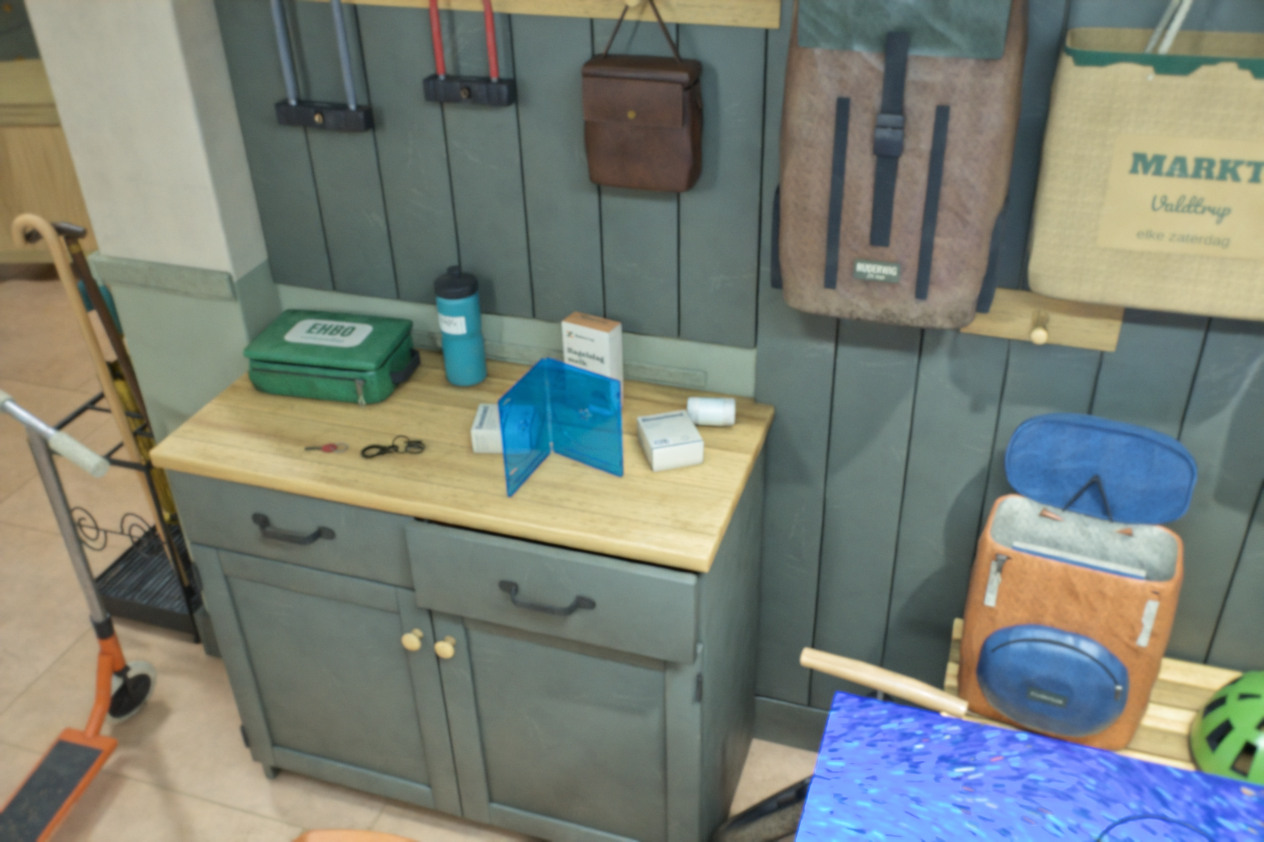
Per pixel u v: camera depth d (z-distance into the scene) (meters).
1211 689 1.886
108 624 2.264
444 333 1.965
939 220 1.480
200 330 2.121
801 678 2.244
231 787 2.301
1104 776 1.347
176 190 1.969
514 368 2.062
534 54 1.748
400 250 2.014
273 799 2.274
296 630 2.016
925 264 1.515
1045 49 1.521
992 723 1.832
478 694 1.952
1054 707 1.712
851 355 1.845
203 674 2.565
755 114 1.689
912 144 1.436
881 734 1.407
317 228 2.045
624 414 1.926
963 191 1.451
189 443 1.883
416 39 1.796
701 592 1.693
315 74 1.884
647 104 1.625
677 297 1.890
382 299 2.105
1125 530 1.726
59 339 3.896
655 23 1.665
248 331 2.097
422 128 1.874
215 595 2.024
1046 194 1.505
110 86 1.898
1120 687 1.664
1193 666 1.925
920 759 1.374
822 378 1.883
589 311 1.957
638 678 1.809
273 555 1.919
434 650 1.917
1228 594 1.858
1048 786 1.337
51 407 3.530
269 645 2.063
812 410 1.921
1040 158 1.541
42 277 4.308
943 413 1.847
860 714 1.435
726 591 1.844
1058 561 1.760
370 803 2.261
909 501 1.954
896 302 1.562
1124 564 1.760
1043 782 1.342
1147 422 1.747
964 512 1.932
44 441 1.941
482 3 1.684
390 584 1.873
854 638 2.150
